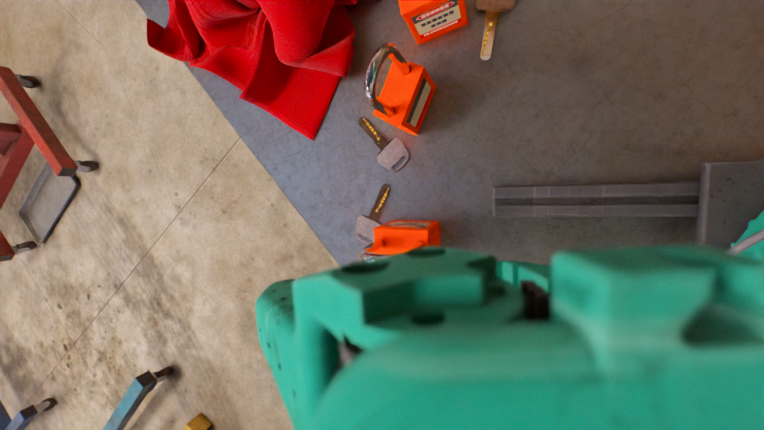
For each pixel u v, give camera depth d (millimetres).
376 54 153
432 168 239
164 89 1490
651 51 190
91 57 1619
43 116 1794
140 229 1648
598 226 209
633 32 192
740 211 165
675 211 178
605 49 197
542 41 207
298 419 50
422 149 240
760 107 178
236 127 291
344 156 261
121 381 1843
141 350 1755
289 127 274
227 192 1441
